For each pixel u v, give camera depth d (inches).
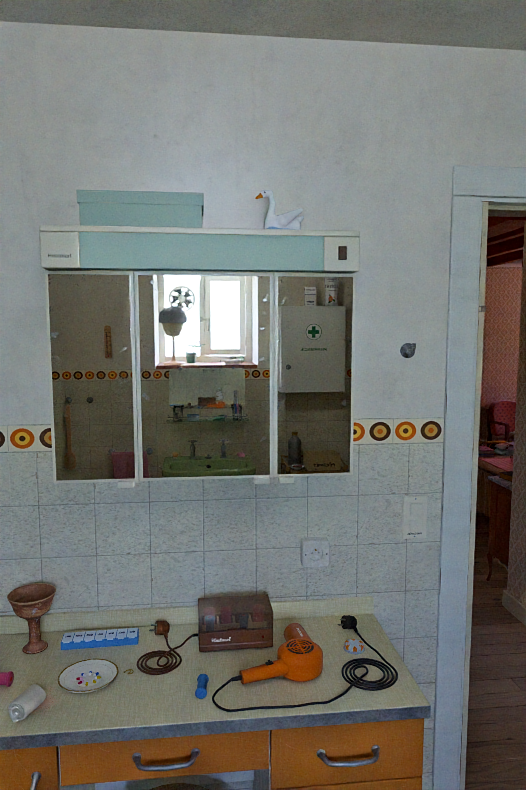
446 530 69.81
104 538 65.61
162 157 62.06
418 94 64.28
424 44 63.68
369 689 54.69
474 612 140.72
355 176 64.52
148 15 57.81
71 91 60.35
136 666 58.74
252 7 56.41
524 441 134.75
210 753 51.95
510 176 65.88
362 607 69.39
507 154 66.12
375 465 68.17
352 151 64.18
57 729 49.43
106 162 61.50
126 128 61.34
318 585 69.05
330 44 62.67
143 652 61.32
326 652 61.29
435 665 71.90
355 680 55.63
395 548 69.60
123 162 61.69
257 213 63.80
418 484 69.02
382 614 70.37
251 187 63.42
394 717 52.38
